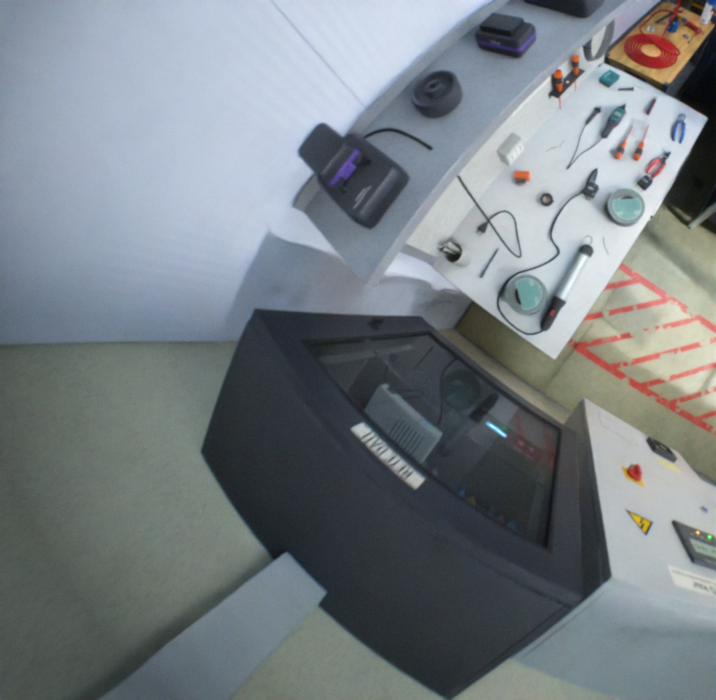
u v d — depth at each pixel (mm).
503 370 1762
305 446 212
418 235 870
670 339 1863
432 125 486
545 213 1137
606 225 1121
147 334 219
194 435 204
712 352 1829
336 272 679
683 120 1225
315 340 312
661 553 344
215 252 324
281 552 168
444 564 184
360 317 475
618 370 1824
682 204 2089
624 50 1355
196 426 217
